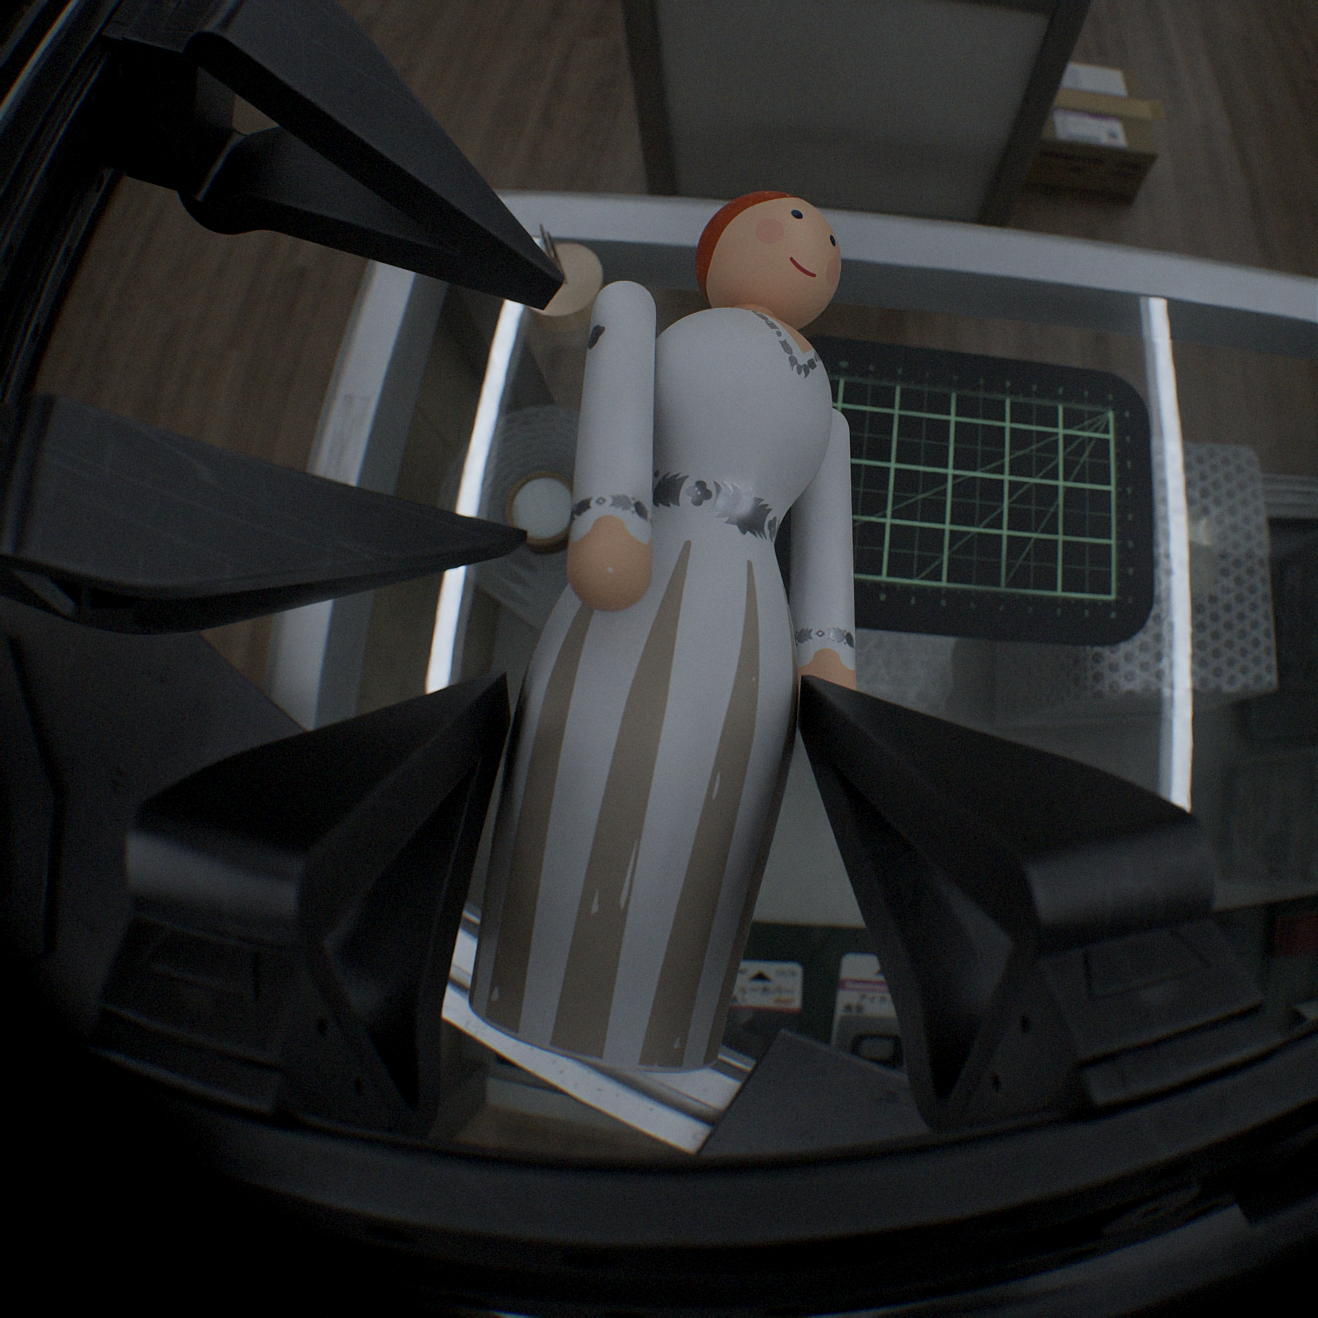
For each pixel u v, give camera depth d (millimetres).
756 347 151
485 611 631
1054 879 67
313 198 131
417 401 484
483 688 119
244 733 279
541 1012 96
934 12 1055
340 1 1783
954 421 399
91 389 1338
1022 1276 53
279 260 1473
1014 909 69
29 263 94
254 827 59
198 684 284
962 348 1466
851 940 574
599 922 102
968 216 1454
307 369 1385
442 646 541
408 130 122
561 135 1610
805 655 149
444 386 525
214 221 133
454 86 1659
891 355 410
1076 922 66
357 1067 58
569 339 1434
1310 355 472
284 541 92
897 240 437
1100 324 467
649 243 430
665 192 1432
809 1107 241
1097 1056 54
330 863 62
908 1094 244
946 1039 86
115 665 282
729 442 146
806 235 171
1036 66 1116
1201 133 1719
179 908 52
